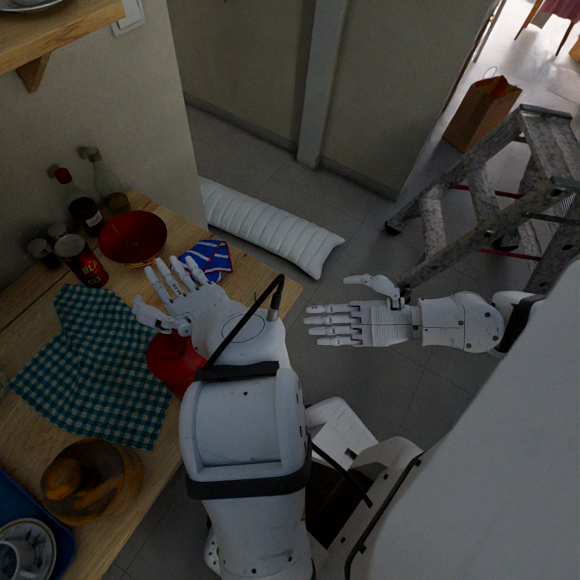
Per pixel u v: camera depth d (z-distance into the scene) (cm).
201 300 43.8
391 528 6.5
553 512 5.1
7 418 55.9
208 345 31.9
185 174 101.3
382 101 157.7
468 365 149.9
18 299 66.7
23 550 43.6
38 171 62.2
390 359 148.0
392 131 166.1
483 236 121.2
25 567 43.1
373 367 145.5
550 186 99.2
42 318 65.3
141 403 59.4
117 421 57.5
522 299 47.4
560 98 279.4
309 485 63.3
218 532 26.5
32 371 60.1
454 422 136.9
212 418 26.4
